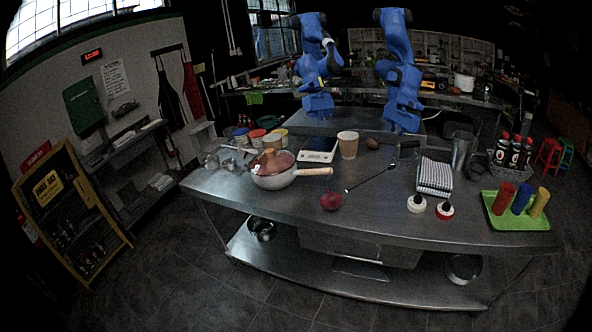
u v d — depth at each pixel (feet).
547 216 1.339
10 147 1.735
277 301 3.935
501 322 1.966
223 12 9.091
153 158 7.358
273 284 4.309
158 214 6.770
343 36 20.407
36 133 2.738
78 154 4.386
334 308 3.634
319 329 3.287
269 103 14.573
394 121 2.931
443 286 2.870
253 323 3.516
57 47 2.698
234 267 4.785
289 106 14.729
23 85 1.852
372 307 3.479
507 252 1.416
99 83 4.694
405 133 3.661
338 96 13.118
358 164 3.162
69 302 2.973
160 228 6.143
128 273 4.513
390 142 7.616
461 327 2.412
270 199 2.782
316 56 4.058
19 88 1.717
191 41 7.930
